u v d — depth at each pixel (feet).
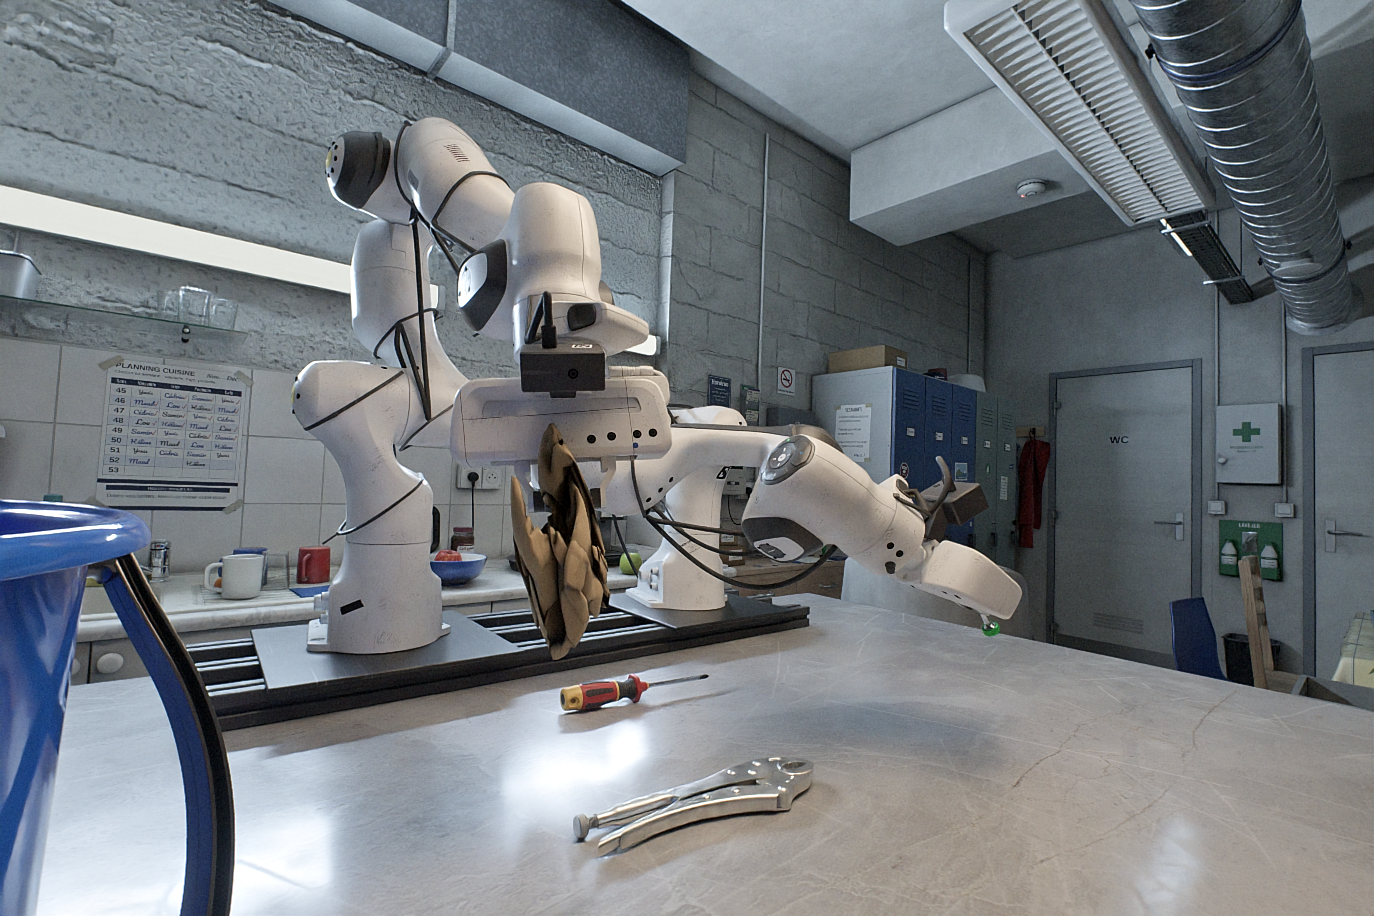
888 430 9.885
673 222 9.033
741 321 9.959
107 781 1.754
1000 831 1.681
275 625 4.417
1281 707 2.785
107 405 5.193
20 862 0.539
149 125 5.423
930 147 9.607
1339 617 10.801
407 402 2.714
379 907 1.296
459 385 2.915
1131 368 13.385
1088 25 4.528
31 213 4.762
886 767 2.046
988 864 1.529
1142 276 13.345
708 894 1.380
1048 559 14.429
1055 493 14.444
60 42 5.077
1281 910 1.387
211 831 0.721
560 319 1.772
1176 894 1.434
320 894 1.327
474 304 2.005
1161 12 4.132
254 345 5.917
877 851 1.568
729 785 1.837
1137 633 13.048
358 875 1.395
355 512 2.667
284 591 5.021
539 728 2.257
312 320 6.238
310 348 6.238
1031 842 1.632
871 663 3.264
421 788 1.794
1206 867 1.544
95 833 1.507
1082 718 2.563
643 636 3.228
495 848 1.519
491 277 1.935
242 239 5.861
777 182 10.574
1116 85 5.200
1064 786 1.955
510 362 7.657
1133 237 13.512
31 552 0.451
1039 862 1.544
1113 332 13.705
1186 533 12.516
